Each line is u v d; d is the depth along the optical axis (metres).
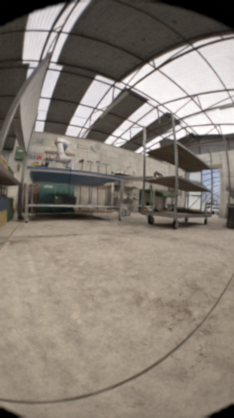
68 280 0.406
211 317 0.205
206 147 4.560
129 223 1.863
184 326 0.201
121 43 0.789
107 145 3.644
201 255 0.655
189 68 1.127
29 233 0.956
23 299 0.259
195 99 2.246
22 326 0.168
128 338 0.187
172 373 0.082
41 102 2.659
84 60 1.355
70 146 3.091
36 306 0.249
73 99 2.862
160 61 1.188
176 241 0.973
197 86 1.656
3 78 1.109
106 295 0.344
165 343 0.162
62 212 2.991
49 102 2.754
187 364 0.094
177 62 1.065
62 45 0.712
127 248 0.796
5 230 0.946
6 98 1.898
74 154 3.171
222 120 2.648
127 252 0.726
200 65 0.888
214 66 0.717
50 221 1.646
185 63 1.011
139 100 3.070
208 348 0.115
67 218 2.052
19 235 0.863
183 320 0.222
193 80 1.486
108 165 3.758
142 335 0.193
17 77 1.327
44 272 0.431
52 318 0.222
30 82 0.477
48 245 0.738
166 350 0.142
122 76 1.941
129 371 0.101
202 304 0.266
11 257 0.492
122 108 3.493
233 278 0.359
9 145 4.409
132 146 6.127
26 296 0.276
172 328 0.203
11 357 0.077
